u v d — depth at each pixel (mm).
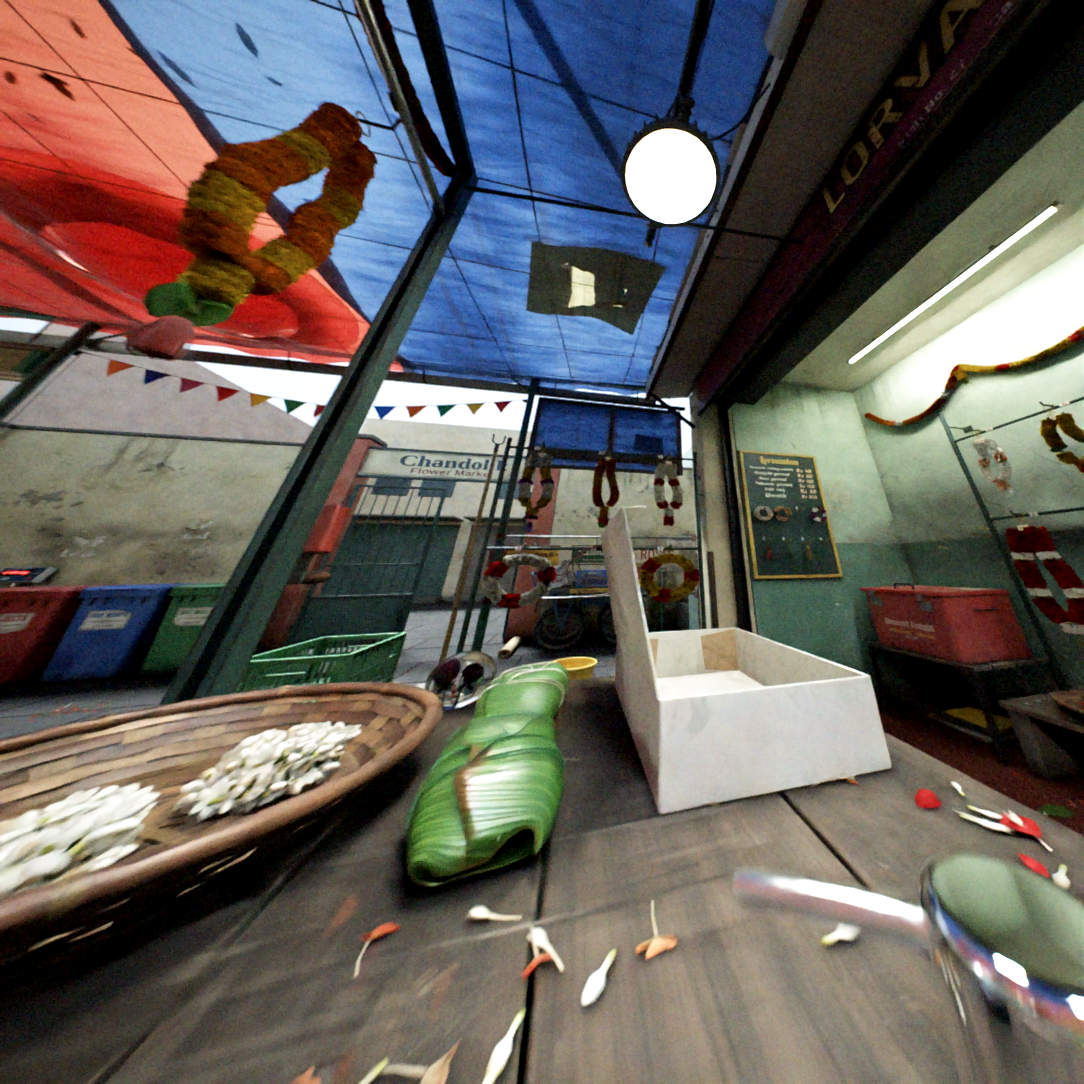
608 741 341
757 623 1861
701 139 757
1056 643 1556
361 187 609
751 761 264
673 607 4156
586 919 168
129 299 1735
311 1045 124
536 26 885
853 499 2427
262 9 850
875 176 966
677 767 251
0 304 1830
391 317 718
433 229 847
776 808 243
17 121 1053
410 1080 115
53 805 203
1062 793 1113
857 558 2213
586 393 2591
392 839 220
